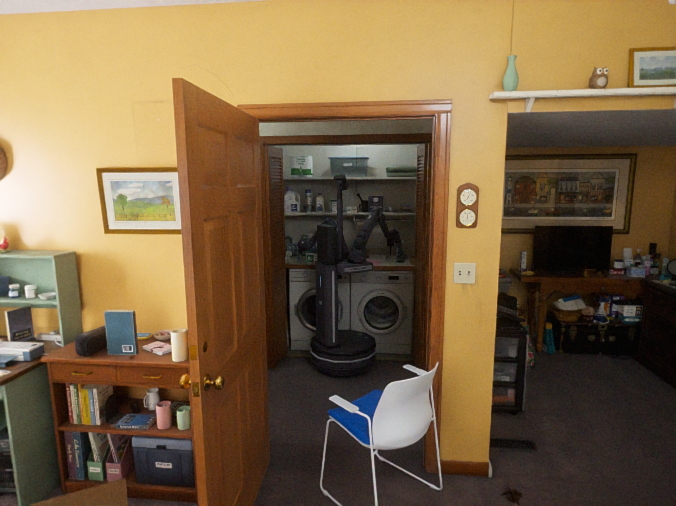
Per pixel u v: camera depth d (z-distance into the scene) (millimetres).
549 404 3414
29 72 2507
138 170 2491
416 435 2183
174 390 2669
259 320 2447
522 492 2449
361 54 2292
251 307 2281
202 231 1620
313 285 4377
